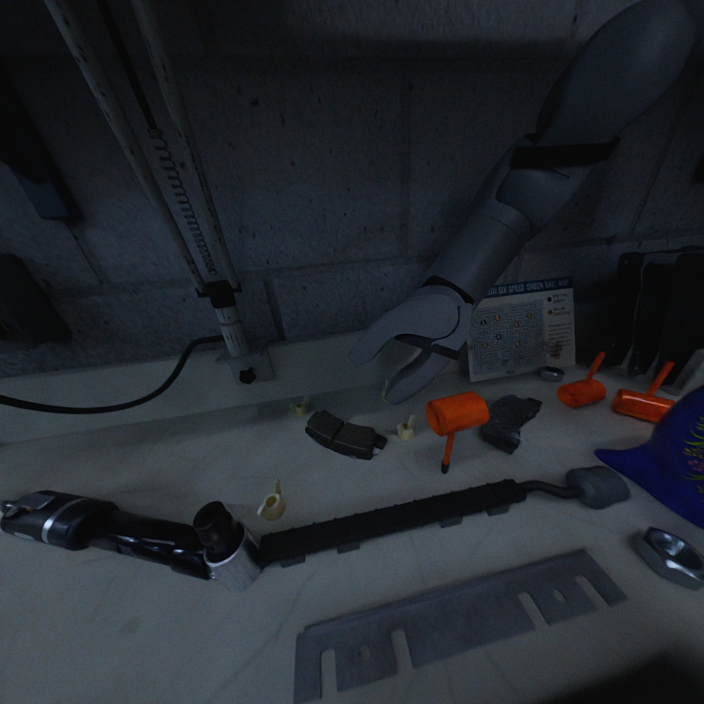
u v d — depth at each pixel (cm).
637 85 14.9
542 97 27.7
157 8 20.2
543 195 19.2
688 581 14.9
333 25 22.4
